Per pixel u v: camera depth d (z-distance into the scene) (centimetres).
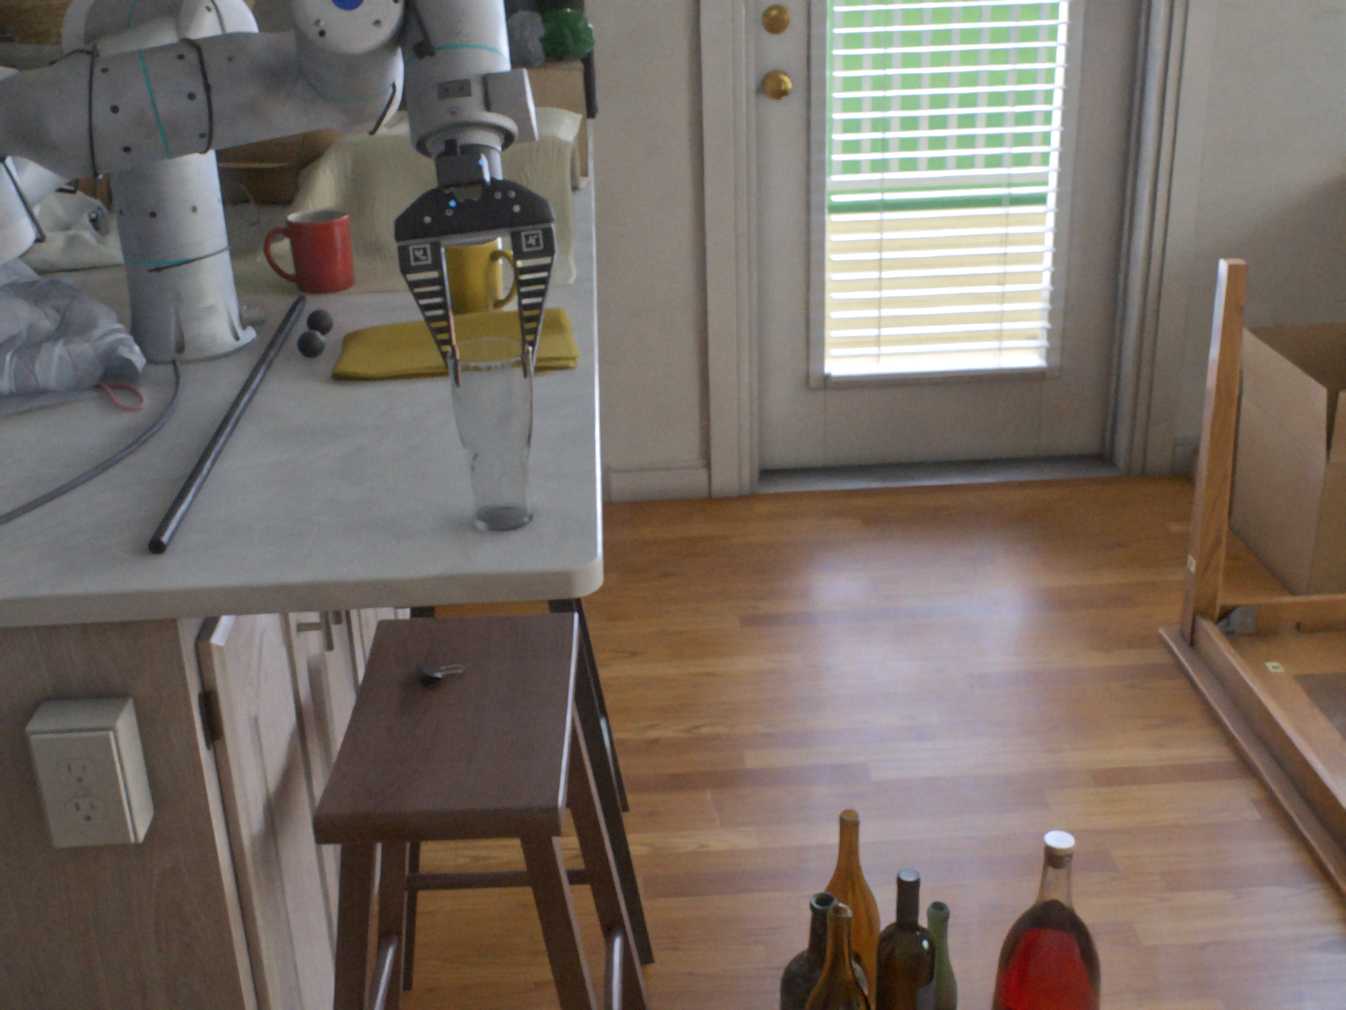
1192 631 300.7
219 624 146.4
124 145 148.6
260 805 156.3
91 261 235.0
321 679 190.7
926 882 242.0
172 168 185.5
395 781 158.8
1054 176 367.6
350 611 213.6
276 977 159.9
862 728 283.1
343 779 159.6
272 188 270.7
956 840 251.6
